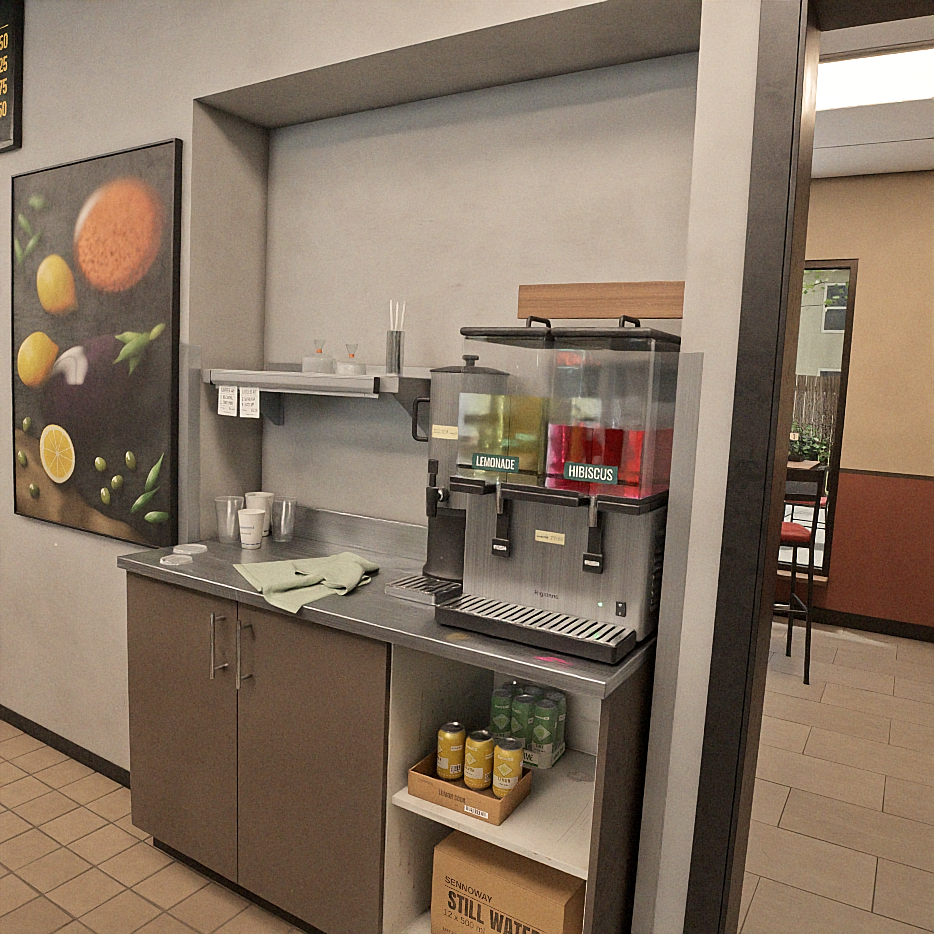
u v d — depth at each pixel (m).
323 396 2.328
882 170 4.345
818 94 3.284
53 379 2.538
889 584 4.554
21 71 2.560
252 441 2.444
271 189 2.383
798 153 1.304
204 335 2.238
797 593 4.840
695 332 1.435
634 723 1.505
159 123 2.198
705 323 1.424
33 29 2.517
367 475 2.260
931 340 4.345
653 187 1.753
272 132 2.365
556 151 1.872
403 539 2.187
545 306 1.757
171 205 2.159
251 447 2.443
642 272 1.782
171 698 1.996
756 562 1.393
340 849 1.712
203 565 1.987
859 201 4.487
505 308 1.979
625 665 1.404
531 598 1.605
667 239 1.745
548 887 1.602
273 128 2.354
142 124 2.239
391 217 2.148
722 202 1.391
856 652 4.238
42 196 2.505
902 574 4.512
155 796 2.070
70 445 2.511
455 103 2.012
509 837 1.527
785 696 3.572
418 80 1.929
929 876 2.207
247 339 2.383
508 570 1.629
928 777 2.818
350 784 1.680
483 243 1.999
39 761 2.652
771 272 1.343
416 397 2.028
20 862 2.092
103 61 2.321
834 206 4.562
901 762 2.935
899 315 4.423
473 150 1.994
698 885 1.492
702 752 1.470
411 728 1.707
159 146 2.171
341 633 1.660
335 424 2.311
